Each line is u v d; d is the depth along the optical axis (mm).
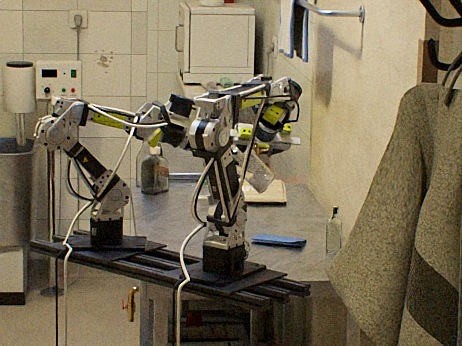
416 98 1281
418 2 3064
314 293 3423
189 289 3275
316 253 3679
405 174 1273
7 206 5851
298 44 4273
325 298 4312
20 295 5978
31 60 6224
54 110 5991
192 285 3267
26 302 6029
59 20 6199
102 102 6297
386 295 1263
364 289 1270
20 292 5976
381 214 1264
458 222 1229
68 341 5510
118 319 5812
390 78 3357
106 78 6276
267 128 3431
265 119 3358
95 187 3555
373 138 3563
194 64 5807
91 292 6203
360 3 3740
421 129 1284
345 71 3965
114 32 6235
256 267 3352
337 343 4096
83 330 5654
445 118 1226
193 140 3177
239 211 3275
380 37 3475
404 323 1245
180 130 3555
